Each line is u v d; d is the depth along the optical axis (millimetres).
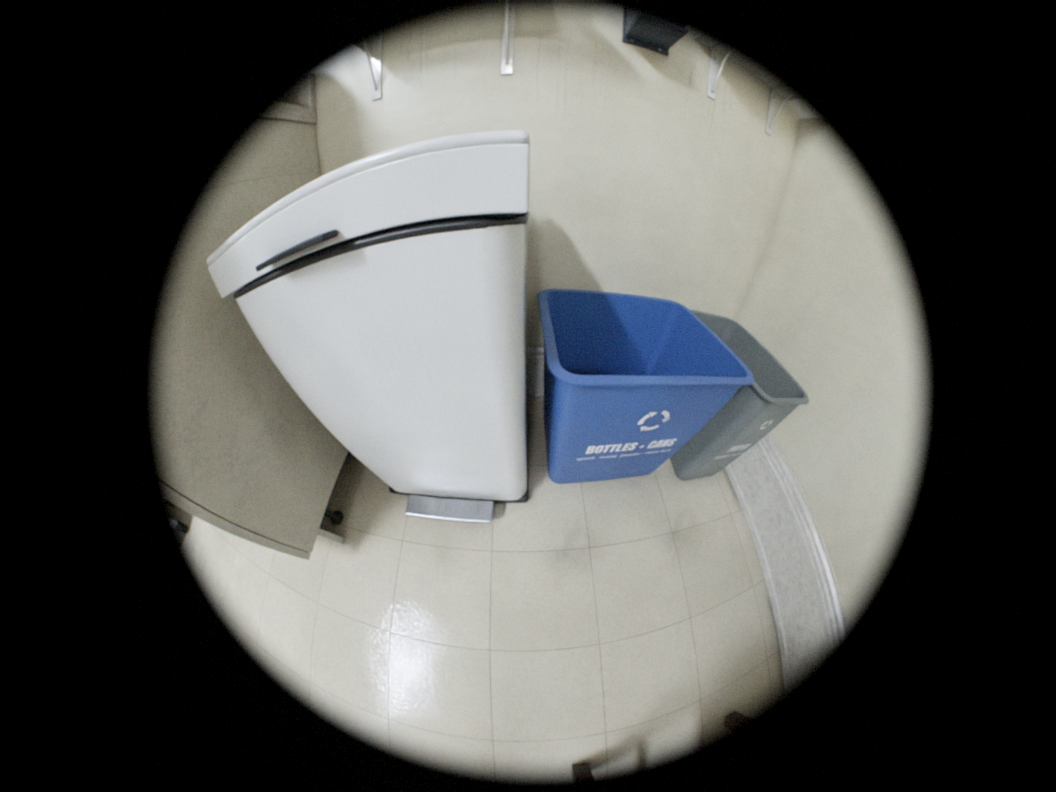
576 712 172
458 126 242
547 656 271
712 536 437
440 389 229
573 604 355
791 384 337
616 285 514
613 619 325
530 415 726
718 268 456
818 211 188
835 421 243
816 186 160
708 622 280
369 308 155
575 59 144
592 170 323
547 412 506
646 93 184
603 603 354
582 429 356
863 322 163
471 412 258
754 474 462
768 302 421
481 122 243
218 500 108
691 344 452
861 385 181
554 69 164
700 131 221
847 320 201
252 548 258
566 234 426
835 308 226
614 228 413
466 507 464
